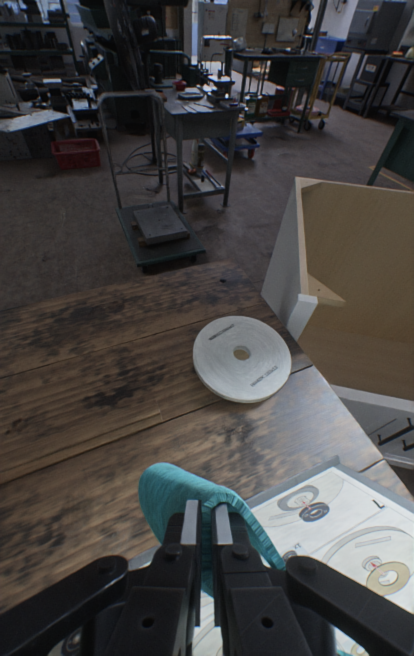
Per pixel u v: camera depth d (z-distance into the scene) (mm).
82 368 485
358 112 5067
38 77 5136
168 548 81
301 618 67
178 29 6329
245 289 636
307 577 71
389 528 268
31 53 5358
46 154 3066
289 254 762
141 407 438
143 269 1821
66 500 359
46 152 3052
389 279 1135
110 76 3362
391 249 1036
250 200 2645
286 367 476
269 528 312
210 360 478
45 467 385
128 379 475
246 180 2937
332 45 5019
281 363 481
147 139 3639
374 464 415
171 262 1977
